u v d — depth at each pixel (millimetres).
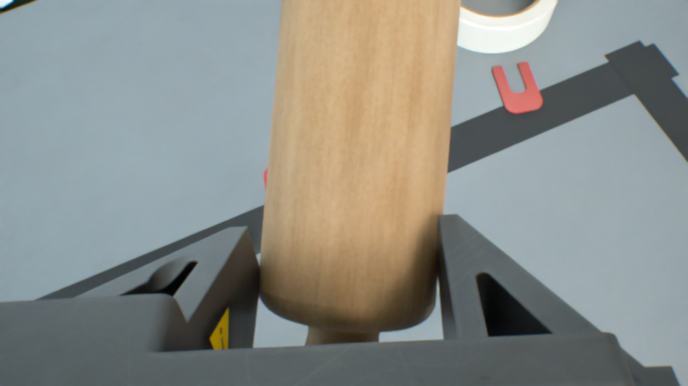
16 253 408
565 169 413
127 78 463
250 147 433
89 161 434
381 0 119
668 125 423
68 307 79
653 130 422
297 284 121
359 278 118
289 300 122
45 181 429
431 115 124
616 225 395
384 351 70
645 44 452
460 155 422
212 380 70
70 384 71
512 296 105
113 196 422
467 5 476
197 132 440
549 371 67
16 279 400
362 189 119
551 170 414
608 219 397
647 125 424
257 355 71
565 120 429
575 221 398
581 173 412
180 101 452
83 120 449
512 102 435
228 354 72
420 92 122
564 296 378
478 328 100
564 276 383
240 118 443
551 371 67
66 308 79
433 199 127
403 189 121
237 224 408
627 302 374
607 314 372
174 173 427
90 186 426
